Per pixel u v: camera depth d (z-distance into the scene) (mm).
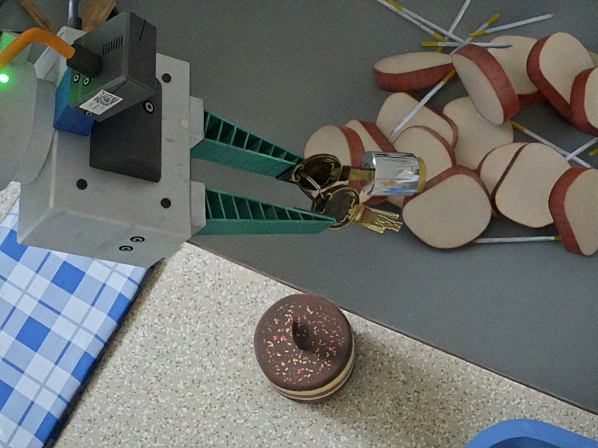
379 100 1972
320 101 1982
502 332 1790
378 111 1964
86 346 906
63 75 537
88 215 514
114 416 889
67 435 886
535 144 1792
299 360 817
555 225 1851
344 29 2035
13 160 507
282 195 1919
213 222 584
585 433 847
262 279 923
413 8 2039
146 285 930
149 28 488
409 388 876
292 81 2003
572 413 854
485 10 2024
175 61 589
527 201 1788
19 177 529
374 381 881
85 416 891
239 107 1993
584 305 1793
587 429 848
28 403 891
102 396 897
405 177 651
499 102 1774
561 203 1726
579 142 1905
